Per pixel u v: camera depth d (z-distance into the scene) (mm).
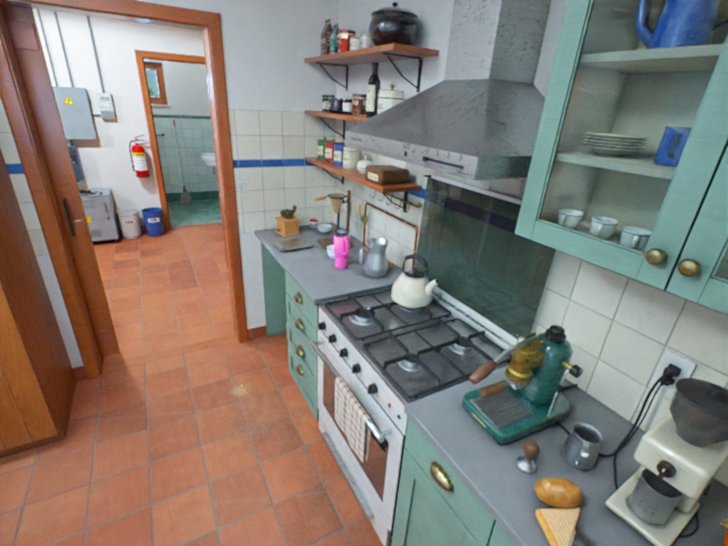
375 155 2285
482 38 1206
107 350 2690
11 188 1934
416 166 1955
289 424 2251
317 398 2072
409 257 1767
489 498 931
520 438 1107
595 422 1181
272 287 2903
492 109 1117
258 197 2608
